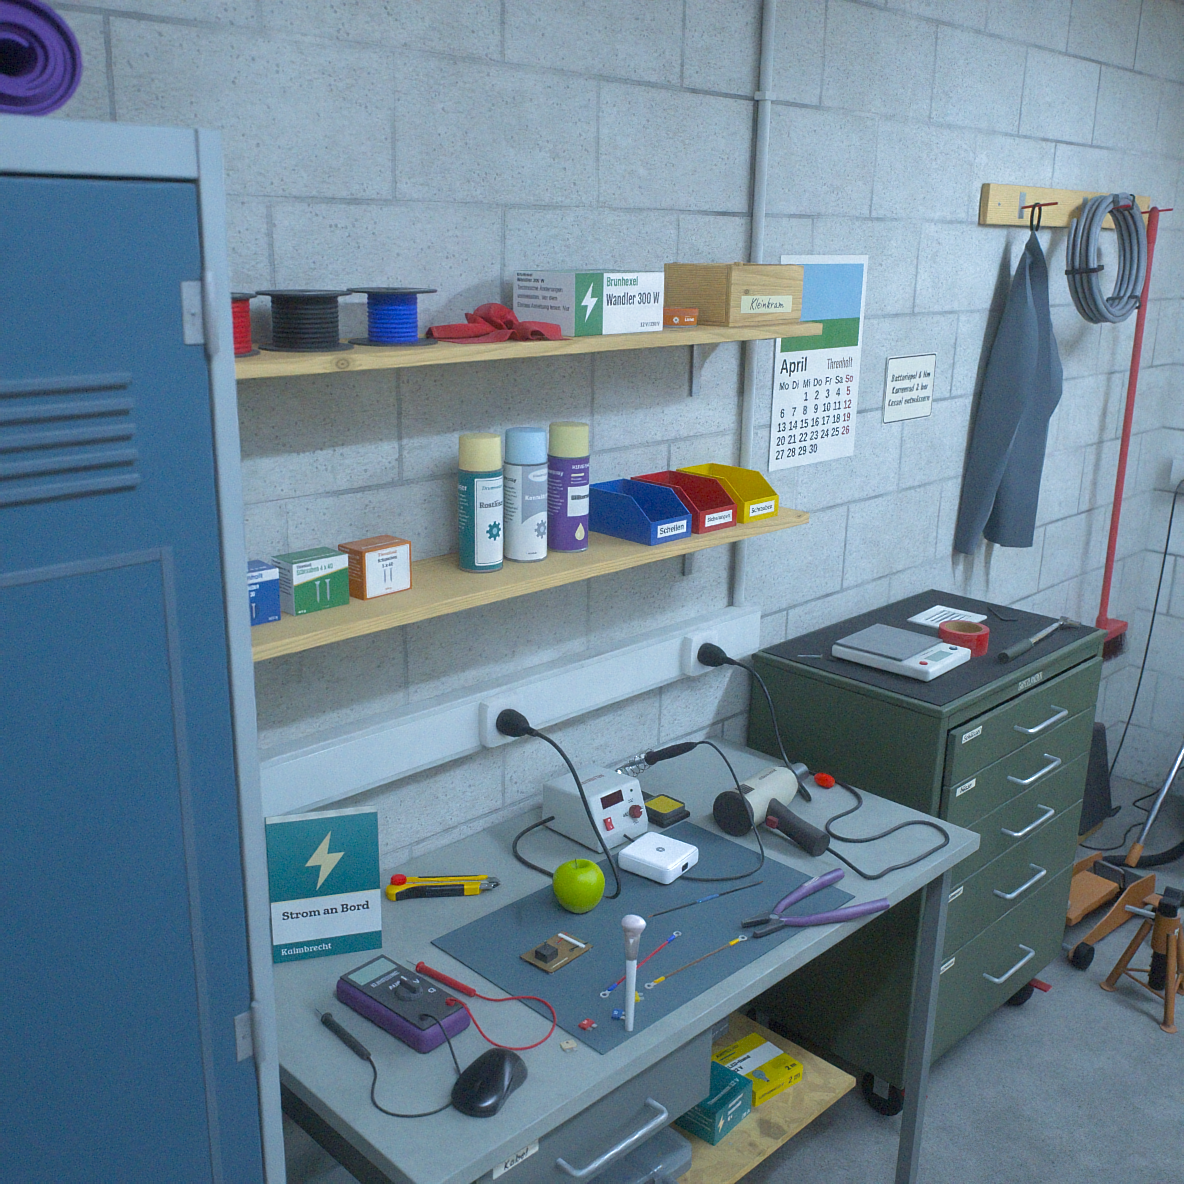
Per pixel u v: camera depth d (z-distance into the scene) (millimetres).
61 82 1023
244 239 1589
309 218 1648
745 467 2398
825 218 2445
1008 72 2815
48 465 1025
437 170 1776
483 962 1734
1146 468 3891
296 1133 1973
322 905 1723
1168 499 3943
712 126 2161
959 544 3081
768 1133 2249
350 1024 1598
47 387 1011
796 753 2501
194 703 1171
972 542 3063
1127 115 3284
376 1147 1385
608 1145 1565
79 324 1020
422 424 1853
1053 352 3001
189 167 1058
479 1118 1433
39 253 986
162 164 1041
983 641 2515
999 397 2972
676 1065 1637
